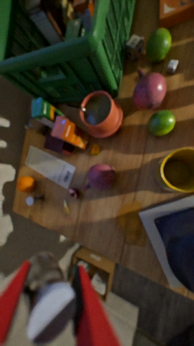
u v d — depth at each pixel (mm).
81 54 225
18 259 626
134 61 339
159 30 267
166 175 285
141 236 316
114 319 904
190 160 236
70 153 397
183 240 208
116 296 1057
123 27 305
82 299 77
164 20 297
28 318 68
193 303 864
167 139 301
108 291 992
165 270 283
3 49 322
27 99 508
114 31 268
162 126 262
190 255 177
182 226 211
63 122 275
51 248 854
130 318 917
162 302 936
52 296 73
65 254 1046
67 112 420
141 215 307
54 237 860
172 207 282
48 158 445
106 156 360
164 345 920
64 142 360
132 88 338
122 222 336
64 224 409
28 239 658
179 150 202
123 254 332
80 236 384
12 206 541
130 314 941
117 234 340
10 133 476
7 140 471
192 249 182
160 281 297
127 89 343
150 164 314
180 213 269
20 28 349
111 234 347
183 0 277
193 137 281
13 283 72
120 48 313
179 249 209
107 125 283
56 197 425
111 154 355
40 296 73
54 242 872
